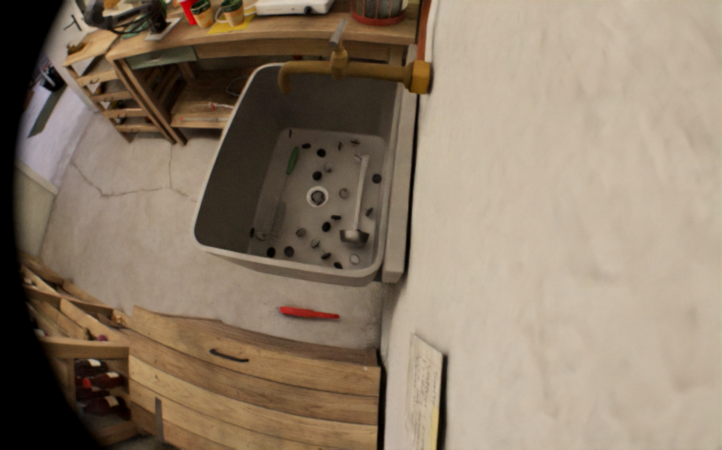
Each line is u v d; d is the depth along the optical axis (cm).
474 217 16.7
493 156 14.6
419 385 21.9
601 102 6.4
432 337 21.8
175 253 118.7
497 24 14.9
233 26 74.4
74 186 111.4
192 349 56.6
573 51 7.7
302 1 74.2
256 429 51.6
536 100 10.2
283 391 58.3
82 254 97.9
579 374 5.7
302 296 125.3
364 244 78.7
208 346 58.3
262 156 81.9
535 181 9.8
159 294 107.6
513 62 12.6
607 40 6.0
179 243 121.3
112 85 96.4
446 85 29.6
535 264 9.3
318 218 84.1
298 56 110.4
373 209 85.4
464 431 11.6
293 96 80.8
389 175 60.8
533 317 8.7
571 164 7.6
